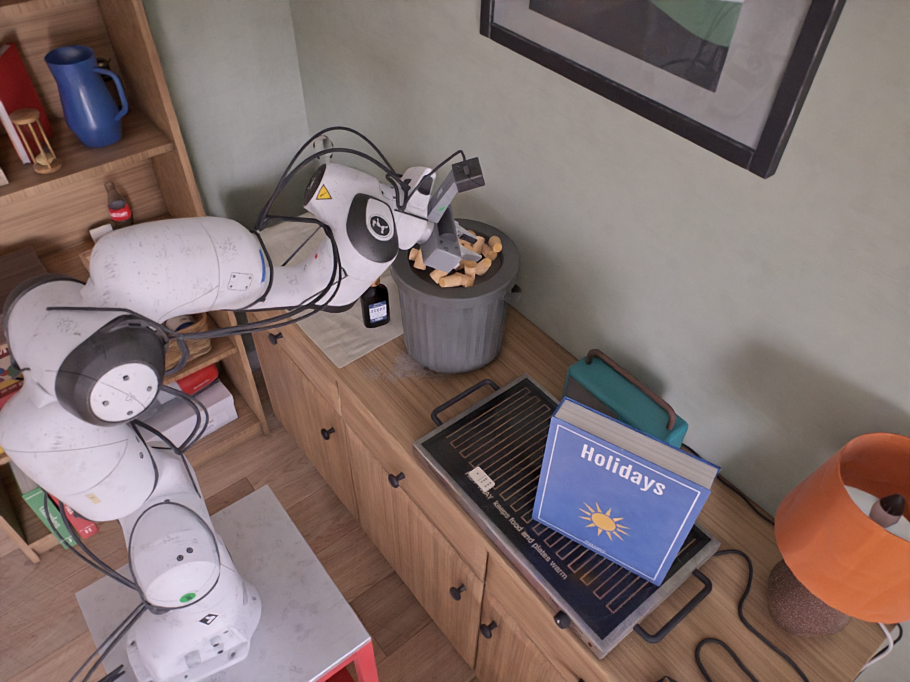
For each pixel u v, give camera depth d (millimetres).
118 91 1475
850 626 1123
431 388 1459
